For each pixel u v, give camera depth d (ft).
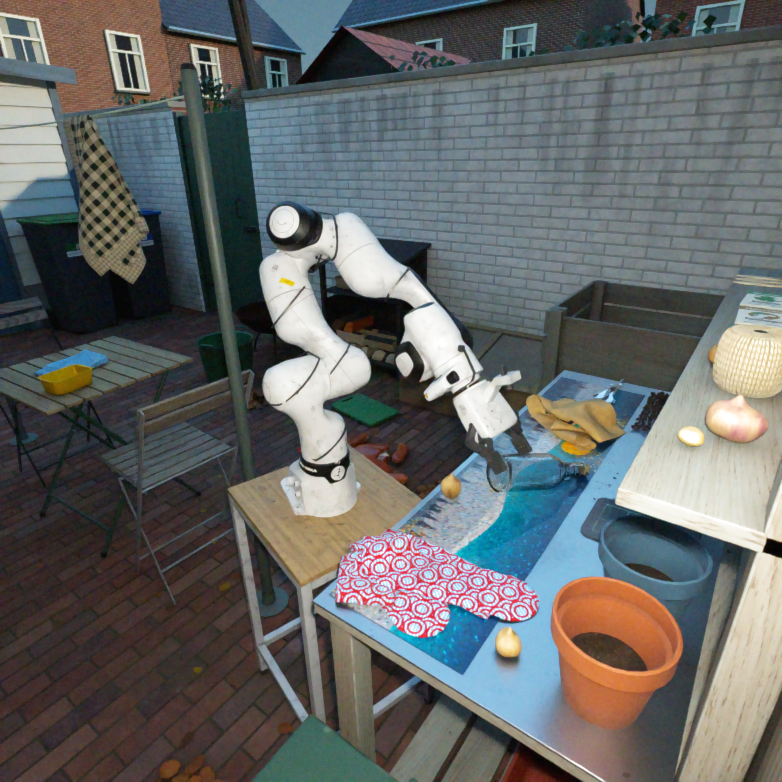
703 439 1.629
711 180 8.334
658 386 7.563
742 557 2.730
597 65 8.716
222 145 14.783
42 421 10.656
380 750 4.661
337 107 11.989
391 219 12.161
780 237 8.067
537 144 9.700
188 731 4.846
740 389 1.979
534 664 2.276
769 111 7.647
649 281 9.370
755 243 8.276
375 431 10.010
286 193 13.829
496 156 10.223
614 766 1.894
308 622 3.648
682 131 8.340
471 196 10.809
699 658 2.292
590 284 9.578
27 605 6.255
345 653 2.680
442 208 11.293
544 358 8.351
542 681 2.203
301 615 3.652
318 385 3.664
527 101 9.548
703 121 8.140
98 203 5.166
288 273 3.782
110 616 6.082
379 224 12.408
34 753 4.692
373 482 4.515
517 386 9.410
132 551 7.082
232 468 6.717
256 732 4.827
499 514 3.214
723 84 7.848
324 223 3.694
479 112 10.128
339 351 3.794
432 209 11.443
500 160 10.204
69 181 16.307
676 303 9.115
